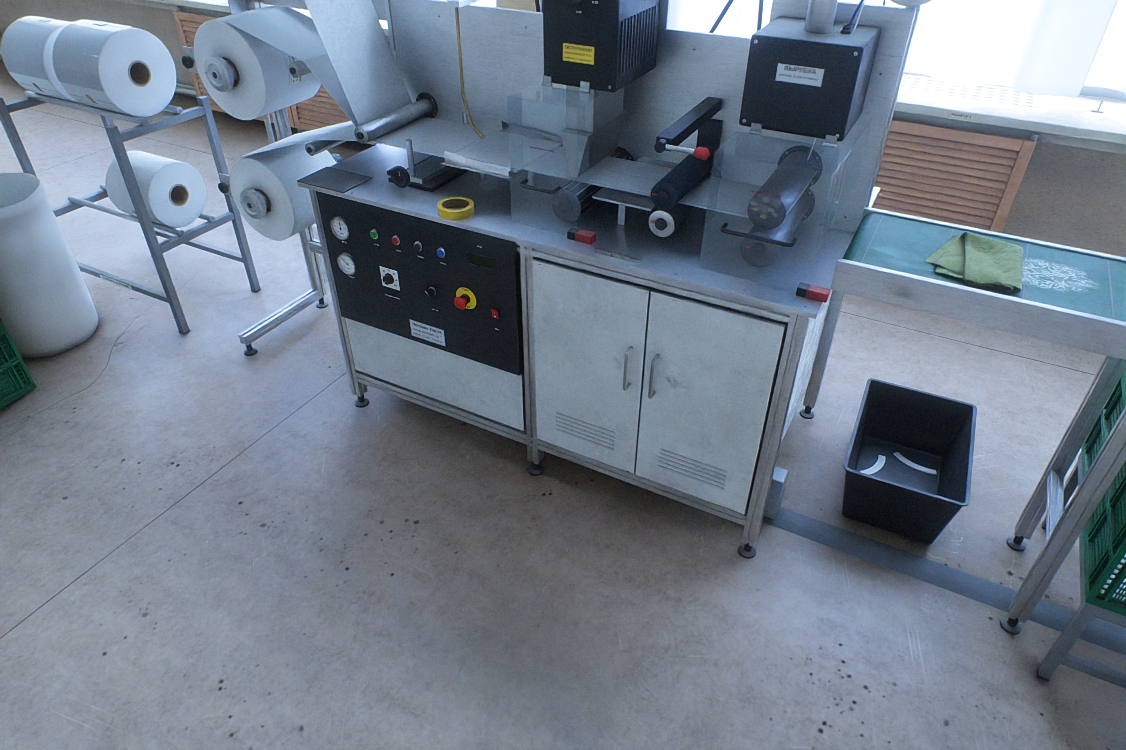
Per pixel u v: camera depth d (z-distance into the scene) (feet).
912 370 9.647
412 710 5.946
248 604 6.734
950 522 7.567
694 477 6.913
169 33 17.982
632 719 5.897
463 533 7.414
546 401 7.320
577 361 6.839
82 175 14.672
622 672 6.220
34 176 9.374
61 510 7.628
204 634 6.485
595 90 6.053
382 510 7.653
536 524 7.514
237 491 7.856
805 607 6.742
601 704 5.995
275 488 7.894
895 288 5.457
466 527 7.477
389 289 7.547
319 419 8.798
